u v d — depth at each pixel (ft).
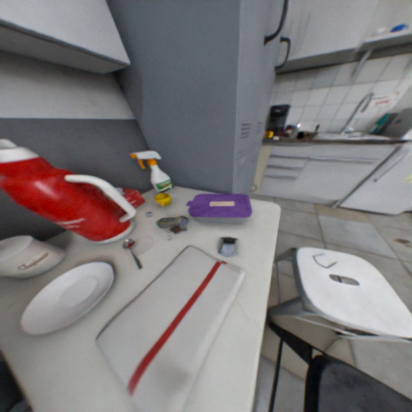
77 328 0.628
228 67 0.914
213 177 1.762
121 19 0.938
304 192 4.641
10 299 0.748
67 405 0.453
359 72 3.272
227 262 0.898
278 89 4.038
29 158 0.632
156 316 0.637
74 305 0.702
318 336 1.920
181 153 1.660
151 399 0.423
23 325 0.615
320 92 3.760
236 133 1.254
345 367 0.950
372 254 3.038
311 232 3.701
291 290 2.454
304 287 1.417
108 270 0.843
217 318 0.627
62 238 1.155
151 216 1.390
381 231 3.640
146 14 0.873
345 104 3.751
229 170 1.574
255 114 1.641
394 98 3.362
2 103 0.825
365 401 0.833
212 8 0.757
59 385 0.490
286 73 3.735
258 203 1.537
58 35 0.703
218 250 0.986
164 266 0.890
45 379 0.503
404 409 0.806
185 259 0.910
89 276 0.835
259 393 1.534
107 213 0.953
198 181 1.940
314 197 4.845
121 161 1.553
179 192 1.865
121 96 1.358
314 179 4.165
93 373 0.511
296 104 4.137
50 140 1.038
